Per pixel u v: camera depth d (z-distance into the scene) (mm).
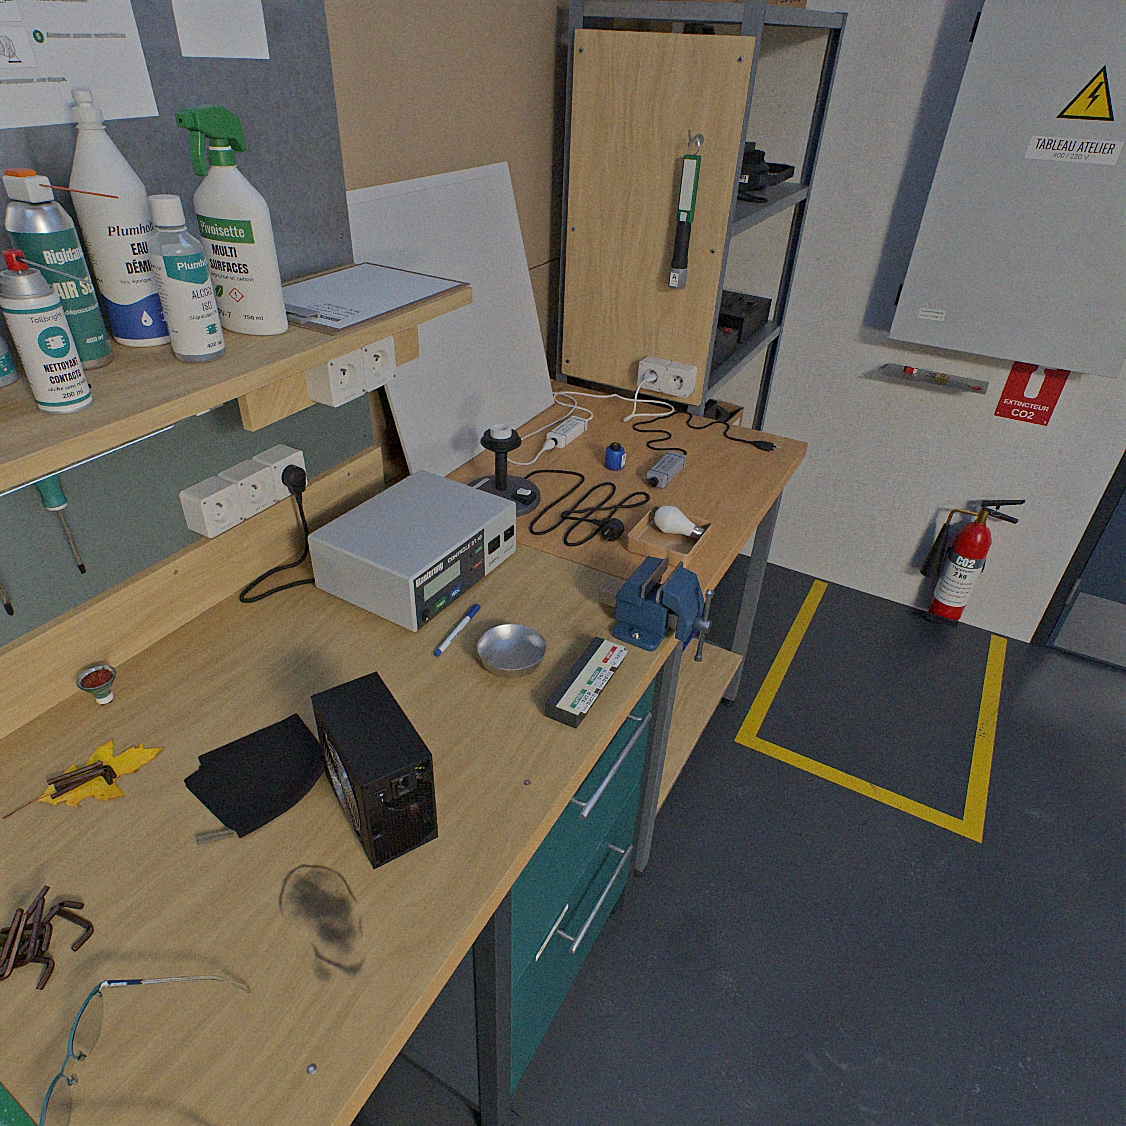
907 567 2871
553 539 1562
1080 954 1839
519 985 1253
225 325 1078
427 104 1587
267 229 1006
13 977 825
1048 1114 1565
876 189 2352
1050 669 2671
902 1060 1631
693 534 1552
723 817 2110
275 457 1344
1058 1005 1740
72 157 958
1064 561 2596
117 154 921
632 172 1872
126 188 924
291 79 1190
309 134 1247
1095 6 1842
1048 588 2662
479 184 1783
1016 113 1997
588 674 1193
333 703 957
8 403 858
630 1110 1535
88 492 1103
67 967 834
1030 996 1752
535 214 2055
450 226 1710
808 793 2189
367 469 1593
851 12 2184
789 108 2363
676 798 2155
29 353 803
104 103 972
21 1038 777
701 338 1984
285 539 1447
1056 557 2602
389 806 960
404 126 1549
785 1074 1599
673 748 2015
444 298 1257
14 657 1065
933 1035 1674
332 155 1299
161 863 937
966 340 2291
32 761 1056
